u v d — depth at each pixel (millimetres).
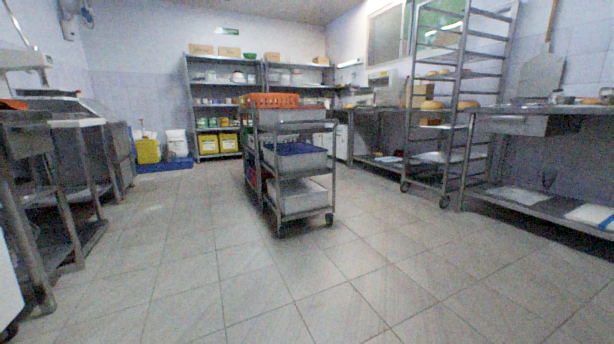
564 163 1805
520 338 897
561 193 1840
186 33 3772
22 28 2131
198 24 3815
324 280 1209
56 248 1216
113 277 1246
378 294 1115
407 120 2246
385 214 1946
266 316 1003
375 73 3022
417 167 2423
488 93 1997
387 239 1578
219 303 1072
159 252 1460
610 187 1612
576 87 1701
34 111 1036
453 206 2088
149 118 3796
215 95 4142
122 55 3490
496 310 1021
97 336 922
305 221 1840
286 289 1151
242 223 1818
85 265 1323
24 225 931
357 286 1166
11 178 898
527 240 1549
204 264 1343
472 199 2241
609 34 1540
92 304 1074
